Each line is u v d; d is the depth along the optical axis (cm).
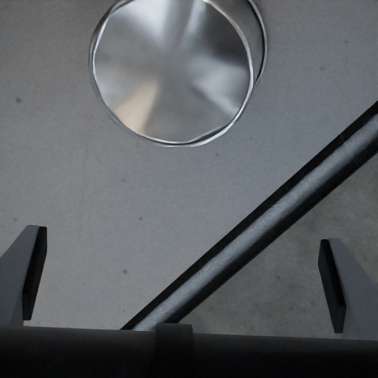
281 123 42.4
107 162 45.0
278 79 41.5
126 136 44.2
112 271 47.7
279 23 40.4
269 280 138.0
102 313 48.9
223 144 43.4
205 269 46.6
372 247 132.4
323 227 132.5
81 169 45.4
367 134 41.9
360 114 41.5
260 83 41.7
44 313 49.7
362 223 131.0
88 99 43.7
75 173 45.6
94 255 47.4
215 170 44.0
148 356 12.4
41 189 46.3
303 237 133.8
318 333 140.4
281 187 43.8
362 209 130.1
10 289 22.2
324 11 39.8
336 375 12.2
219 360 12.4
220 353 12.6
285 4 40.0
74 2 41.8
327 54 40.6
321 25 40.1
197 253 46.2
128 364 12.2
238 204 44.6
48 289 48.9
